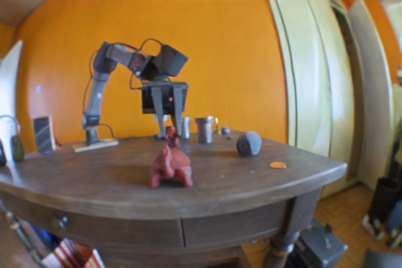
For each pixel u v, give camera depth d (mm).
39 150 463
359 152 1045
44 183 180
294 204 225
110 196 171
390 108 488
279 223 241
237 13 799
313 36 784
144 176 244
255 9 788
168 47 309
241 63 861
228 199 168
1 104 714
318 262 304
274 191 173
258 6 782
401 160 291
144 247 224
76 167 286
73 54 827
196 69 869
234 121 918
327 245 342
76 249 461
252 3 779
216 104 902
